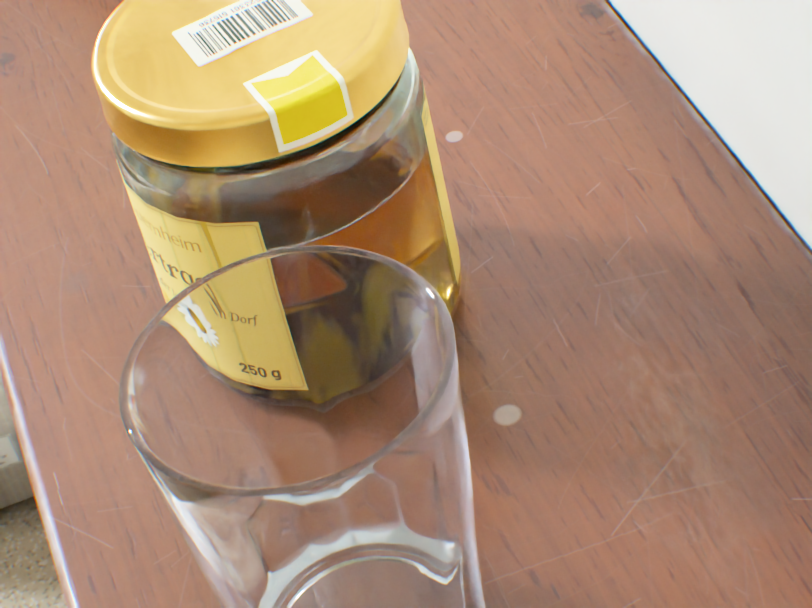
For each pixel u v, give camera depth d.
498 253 0.551
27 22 0.684
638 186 0.562
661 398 0.500
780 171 0.536
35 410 0.538
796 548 0.457
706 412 0.494
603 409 0.501
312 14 0.478
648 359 0.511
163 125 0.457
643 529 0.470
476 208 0.567
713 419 0.492
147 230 0.497
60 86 0.651
